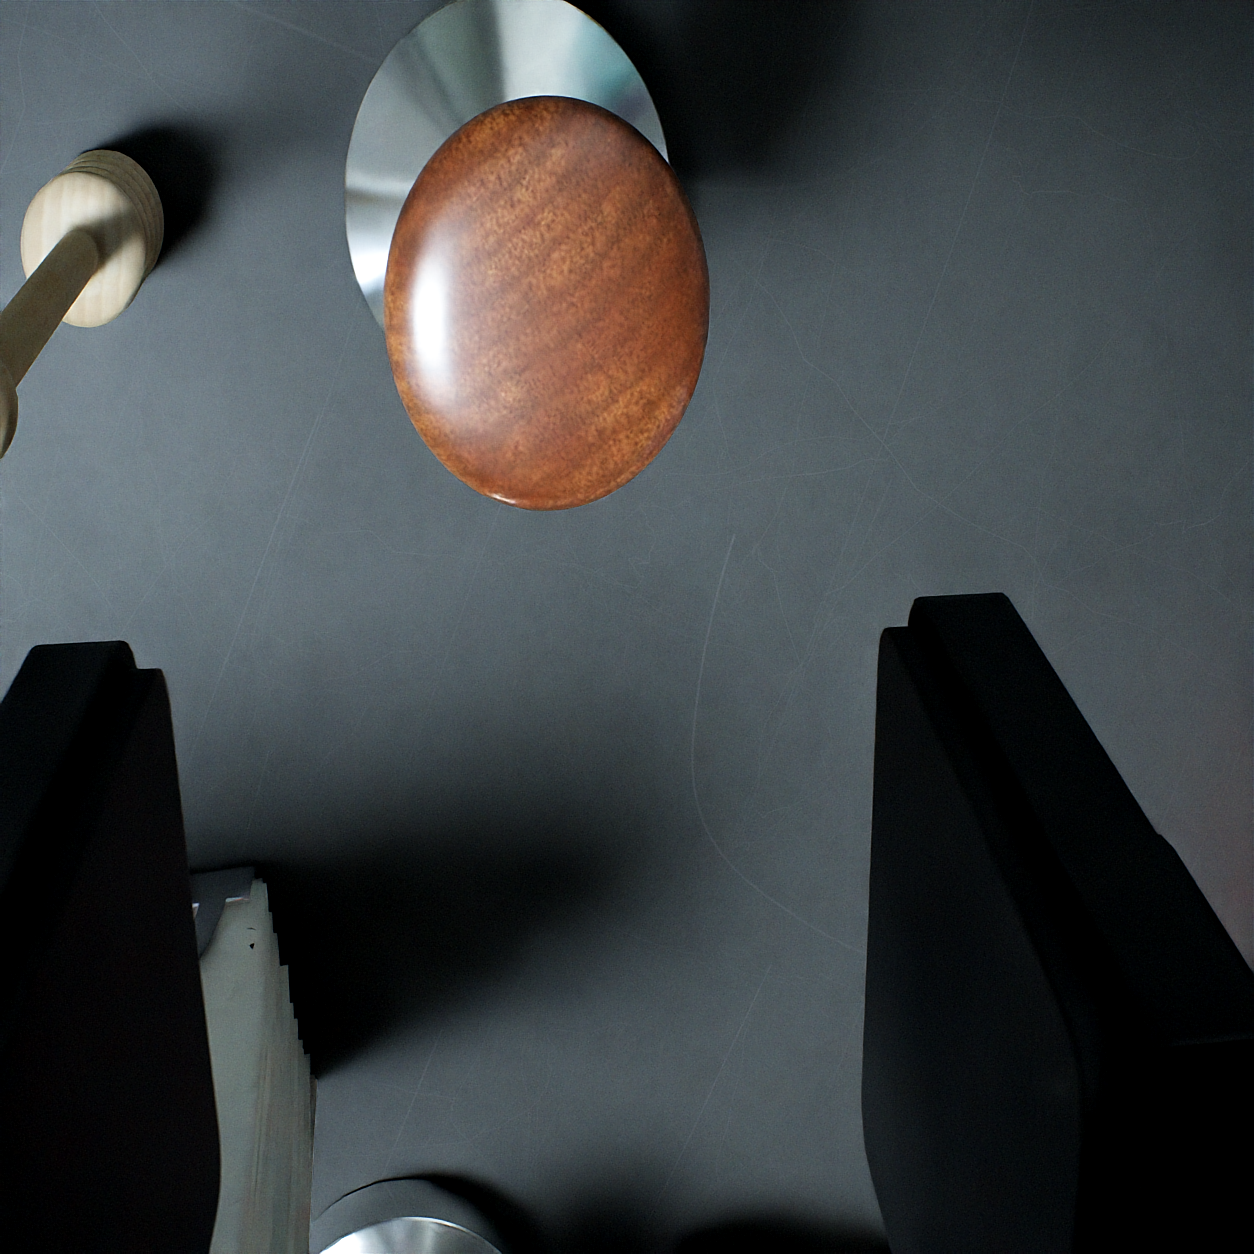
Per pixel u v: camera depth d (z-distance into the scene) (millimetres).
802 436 311
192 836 316
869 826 336
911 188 300
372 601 308
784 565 318
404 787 319
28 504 293
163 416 293
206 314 289
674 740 325
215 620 305
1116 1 296
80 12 271
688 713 323
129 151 279
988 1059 74
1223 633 336
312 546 303
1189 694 339
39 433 290
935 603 91
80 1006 72
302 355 293
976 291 308
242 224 285
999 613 90
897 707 90
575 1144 348
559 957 335
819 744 329
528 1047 340
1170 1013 60
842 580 320
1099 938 64
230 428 295
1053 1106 64
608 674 319
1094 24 296
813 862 337
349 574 306
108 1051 77
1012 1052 70
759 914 338
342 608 307
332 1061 334
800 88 292
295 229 287
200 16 275
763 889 337
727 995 343
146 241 265
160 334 288
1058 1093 63
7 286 282
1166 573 330
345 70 280
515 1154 346
